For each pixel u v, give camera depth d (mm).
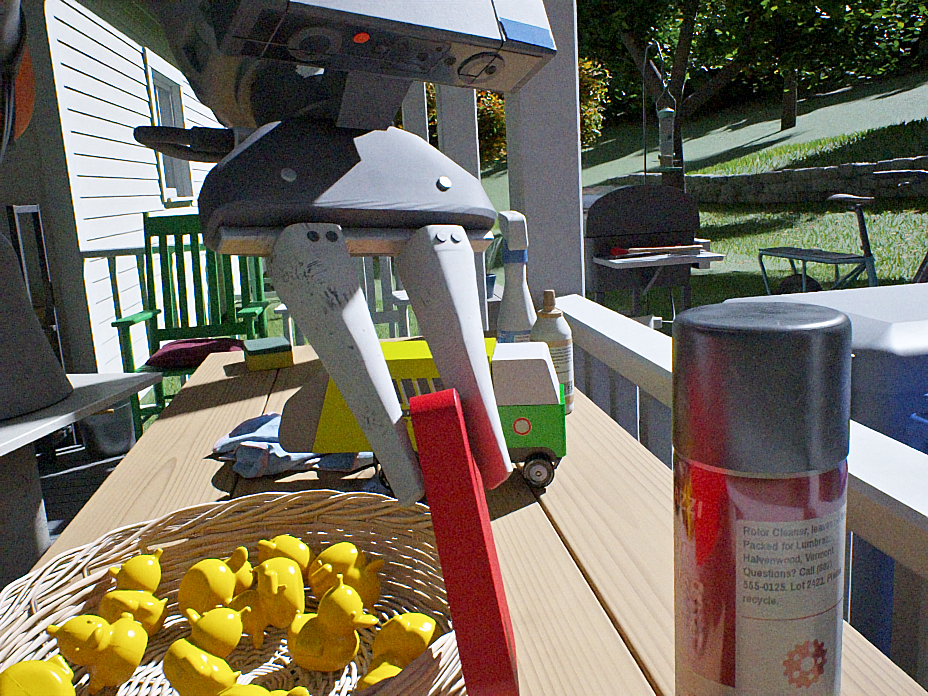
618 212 3079
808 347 280
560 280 1446
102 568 585
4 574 957
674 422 318
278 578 445
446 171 339
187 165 6608
